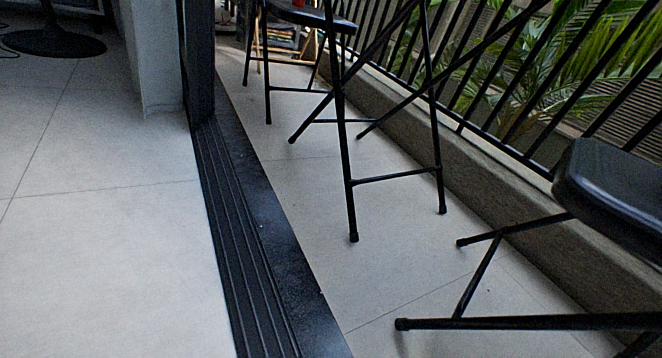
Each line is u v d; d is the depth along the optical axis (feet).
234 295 1.799
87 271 1.712
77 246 1.820
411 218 2.977
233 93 4.390
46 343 1.391
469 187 3.418
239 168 2.889
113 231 1.971
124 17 2.807
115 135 2.824
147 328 1.553
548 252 2.751
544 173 3.029
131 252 1.881
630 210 1.017
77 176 2.281
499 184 3.101
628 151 2.466
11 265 1.631
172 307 1.672
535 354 2.046
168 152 2.823
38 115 2.767
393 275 2.297
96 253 1.815
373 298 2.075
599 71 2.583
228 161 2.929
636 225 0.996
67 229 1.896
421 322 1.750
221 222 2.259
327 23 2.355
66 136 2.628
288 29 6.635
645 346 1.993
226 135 3.333
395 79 4.837
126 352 1.444
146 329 1.548
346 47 6.013
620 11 3.661
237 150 3.141
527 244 2.912
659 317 0.971
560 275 2.679
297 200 2.739
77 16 5.321
